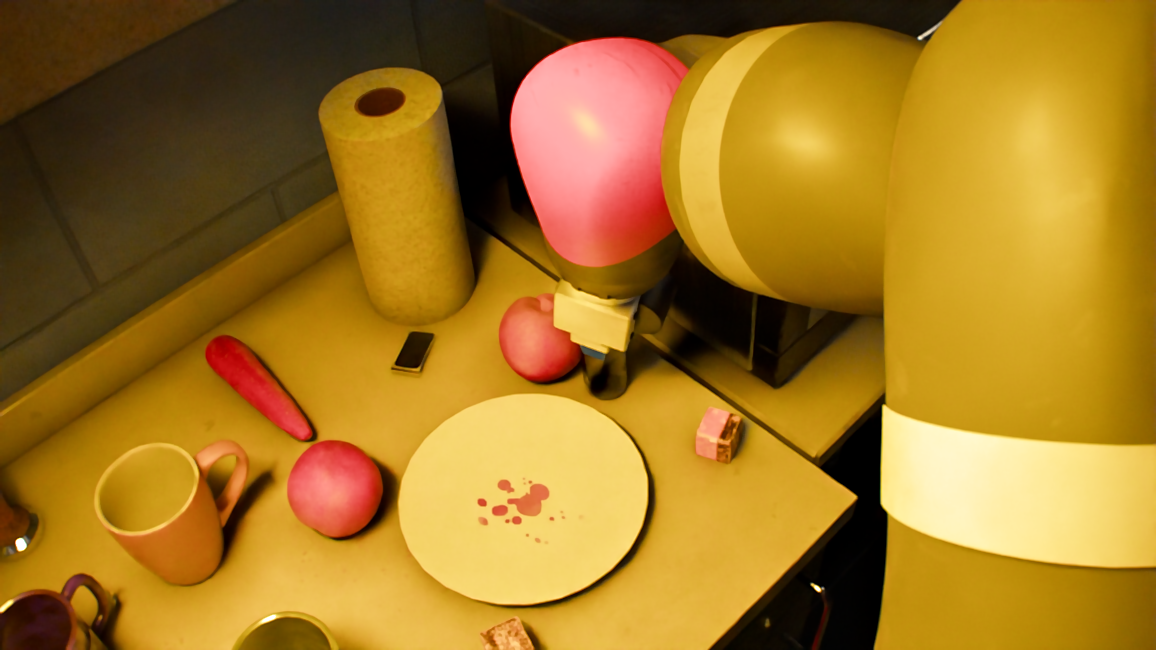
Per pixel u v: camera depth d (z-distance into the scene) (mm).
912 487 278
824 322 978
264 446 913
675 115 482
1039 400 242
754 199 432
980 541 255
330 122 860
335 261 1077
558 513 844
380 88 891
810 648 951
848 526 1510
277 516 860
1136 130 228
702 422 870
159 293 969
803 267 437
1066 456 238
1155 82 229
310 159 1023
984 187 251
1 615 697
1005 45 253
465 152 1183
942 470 265
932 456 269
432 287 974
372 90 890
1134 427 231
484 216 1189
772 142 418
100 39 790
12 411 883
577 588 779
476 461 884
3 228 809
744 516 838
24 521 842
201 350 999
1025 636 248
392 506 863
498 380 953
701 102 465
